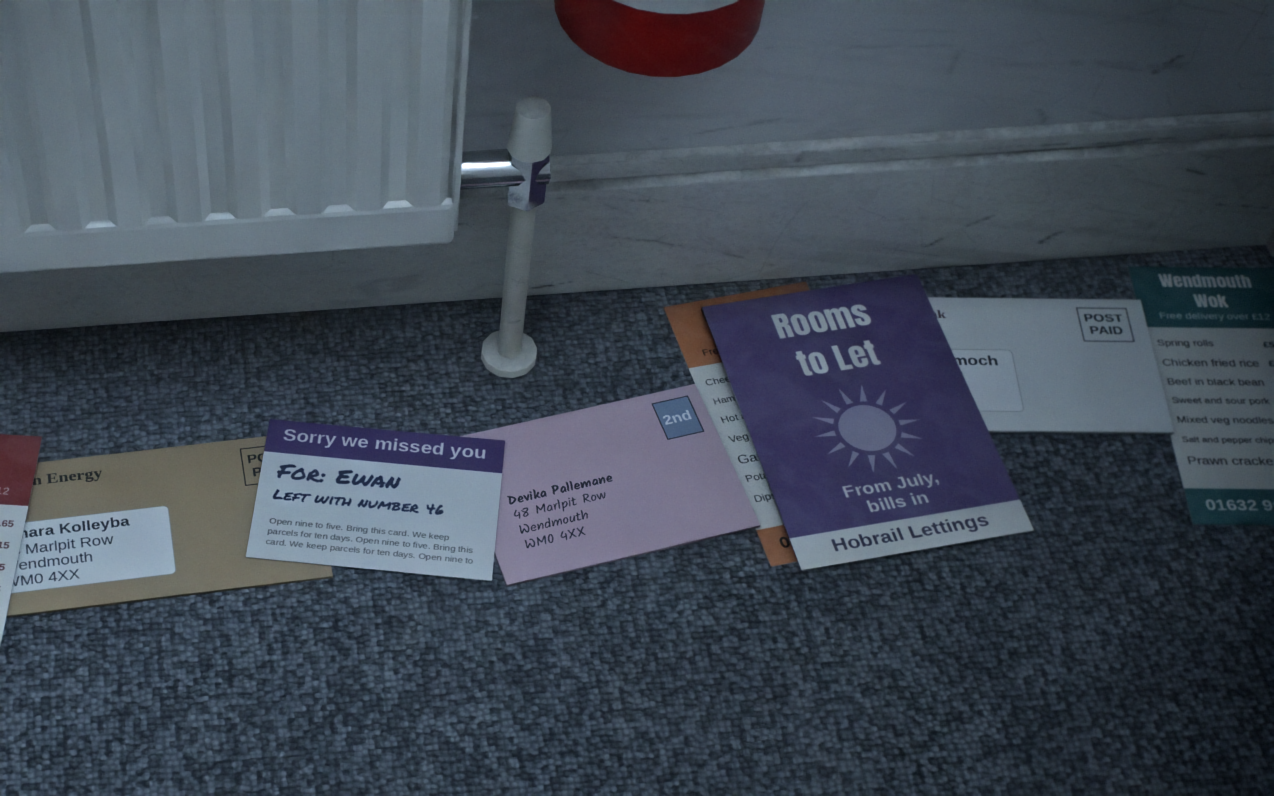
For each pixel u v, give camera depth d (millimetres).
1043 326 1425
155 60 1125
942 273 1455
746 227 1401
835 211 1397
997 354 1411
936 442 1369
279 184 1214
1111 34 1312
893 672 1278
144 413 1378
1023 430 1376
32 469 1346
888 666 1280
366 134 1181
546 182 1259
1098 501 1350
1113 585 1315
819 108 1340
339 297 1417
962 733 1255
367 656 1278
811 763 1242
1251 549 1331
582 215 1375
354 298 1420
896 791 1233
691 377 1401
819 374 1399
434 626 1291
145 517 1329
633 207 1374
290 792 1227
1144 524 1341
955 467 1358
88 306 1399
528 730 1252
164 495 1339
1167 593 1312
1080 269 1459
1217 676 1280
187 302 1406
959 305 1435
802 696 1267
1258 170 1407
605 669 1276
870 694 1269
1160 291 1448
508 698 1264
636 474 1353
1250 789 1237
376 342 1414
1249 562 1326
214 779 1231
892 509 1339
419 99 1163
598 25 1114
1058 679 1277
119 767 1234
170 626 1288
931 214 1409
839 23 1282
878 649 1287
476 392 1392
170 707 1257
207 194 1213
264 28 1117
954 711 1263
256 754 1240
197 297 1403
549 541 1324
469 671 1274
